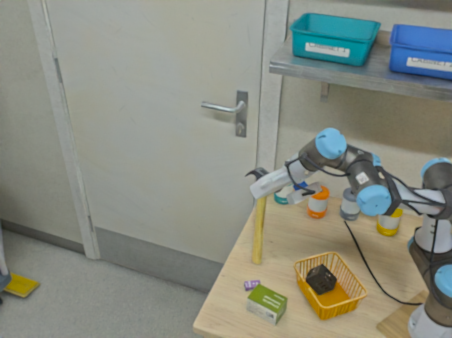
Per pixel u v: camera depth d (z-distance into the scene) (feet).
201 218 6.468
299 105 4.980
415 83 3.626
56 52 5.819
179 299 7.250
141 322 6.899
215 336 3.931
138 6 5.037
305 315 4.080
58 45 5.731
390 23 4.204
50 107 6.372
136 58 5.414
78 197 7.145
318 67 3.861
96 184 6.891
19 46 5.977
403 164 4.911
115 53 5.484
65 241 7.997
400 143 4.795
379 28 3.951
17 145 7.075
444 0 3.949
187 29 4.972
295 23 4.021
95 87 5.880
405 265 4.572
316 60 3.984
